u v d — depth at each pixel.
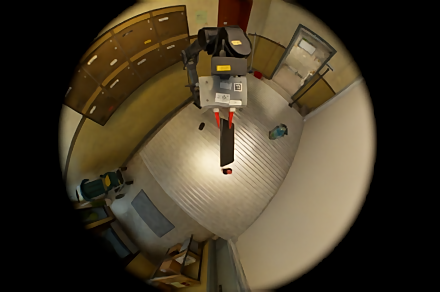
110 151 0.803
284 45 1.036
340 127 0.219
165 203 1.142
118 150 0.961
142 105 0.966
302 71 2.624
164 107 1.371
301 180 0.375
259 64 2.044
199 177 0.529
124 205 0.963
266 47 1.416
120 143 0.946
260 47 1.528
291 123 0.703
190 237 0.960
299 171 0.441
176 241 0.890
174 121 0.634
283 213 0.316
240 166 0.562
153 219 0.993
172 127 0.619
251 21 0.715
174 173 0.524
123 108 0.719
